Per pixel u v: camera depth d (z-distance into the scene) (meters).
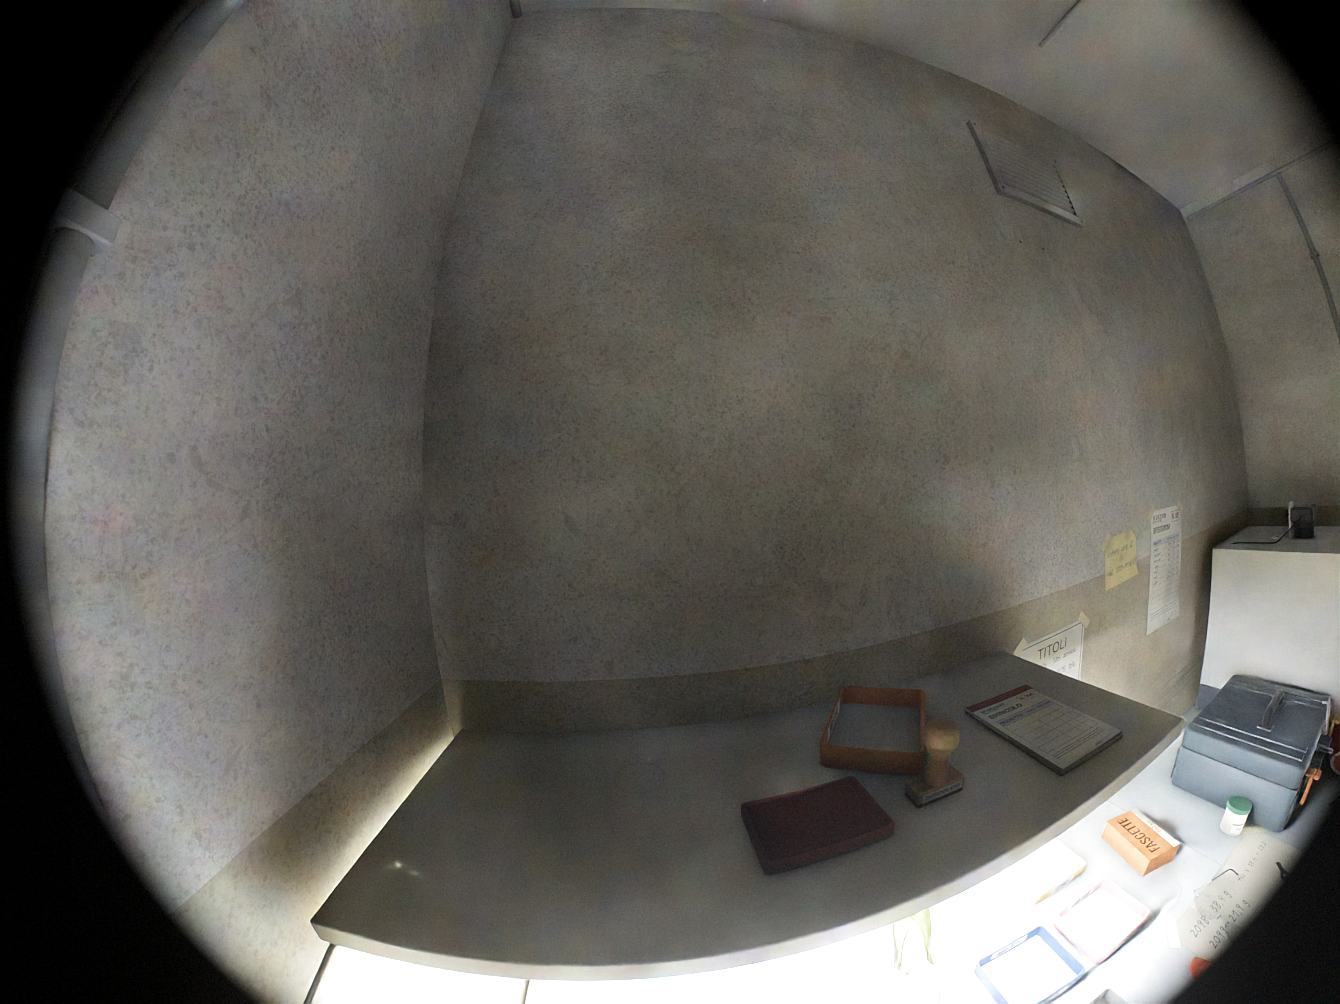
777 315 0.499
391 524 0.346
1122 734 0.240
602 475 0.450
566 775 0.327
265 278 0.172
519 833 0.238
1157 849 0.293
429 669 0.375
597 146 0.484
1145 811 0.402
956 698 0.411
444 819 0.236
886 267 0.535
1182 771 0.411
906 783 0.267
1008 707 0.351
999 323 0.565
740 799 0.295
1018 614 0.525
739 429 0.478
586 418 0.452
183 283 0.109
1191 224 0.825
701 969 0.138
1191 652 0.634
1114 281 0.659
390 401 0.351
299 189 0.182
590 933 0.153
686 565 0.455
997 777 0.257
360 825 0.195
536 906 0.169
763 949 0.145
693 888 0.196
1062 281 0.613
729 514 0.468
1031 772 0.248
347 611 0.260
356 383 0.293
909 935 0.333
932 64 0.635
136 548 0.088
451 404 0.428
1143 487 0.612
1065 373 0.586
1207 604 0.660
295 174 0.174
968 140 0.614
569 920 0.161
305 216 0.196
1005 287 0.577
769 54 0.556
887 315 0.526
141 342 0.089
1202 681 0.595
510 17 0.461
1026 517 0.540
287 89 0.135
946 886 0.165
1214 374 0.754
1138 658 0.582
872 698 0.431
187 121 0.076
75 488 0.057
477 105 0.445
